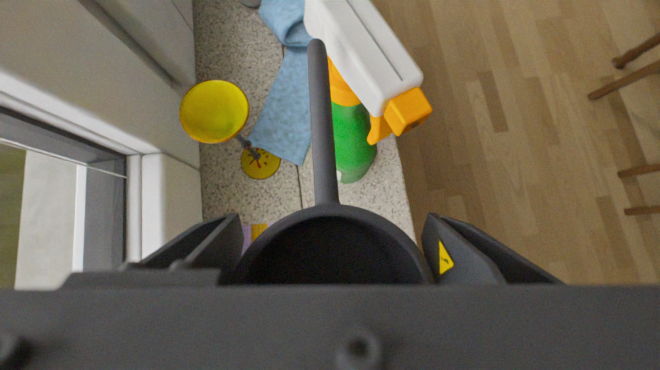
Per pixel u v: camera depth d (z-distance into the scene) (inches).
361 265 5.15
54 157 6.55
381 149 13.74
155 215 8.72
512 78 51.21
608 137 48.77
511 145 48.60
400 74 4.79
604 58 51.91
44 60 5.47
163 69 11.56
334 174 3.94
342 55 5.36
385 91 4.73
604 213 46.10
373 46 4.95
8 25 4.90
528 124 49.37
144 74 8.71
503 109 49.98
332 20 5.15
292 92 14.00
